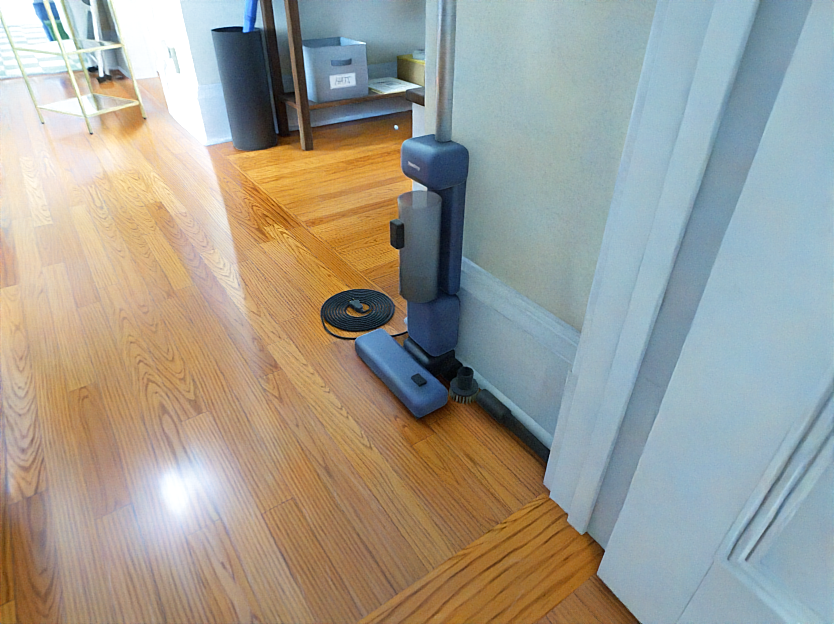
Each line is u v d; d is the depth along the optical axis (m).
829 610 0.485
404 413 1.050
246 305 1.358
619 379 0.656
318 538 0.828
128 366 1.160
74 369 1.150
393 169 2.182
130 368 1.154
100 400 1.073
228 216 1.798
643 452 0.613
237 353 1.199
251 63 2.177
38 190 1.977
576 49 0.690
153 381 1.121
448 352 1.117
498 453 0.969
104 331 1.263
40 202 1.886
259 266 1.522
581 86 0.702
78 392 1.092
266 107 2.310
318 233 1.697
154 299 1.378
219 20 2.239
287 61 2.482
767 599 0.529
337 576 0.778
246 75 2.189
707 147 0.476
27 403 1.064
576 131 0.732
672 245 0.536
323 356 1.193
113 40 3.680
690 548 0.595
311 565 0.792
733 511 0.529
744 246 0.440
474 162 0.935
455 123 0.943
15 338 1.238
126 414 1.042
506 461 0.954
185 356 1.189
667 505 0.605
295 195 1.951
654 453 0.598
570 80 0.713
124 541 0.821
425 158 0.855
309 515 0.861
